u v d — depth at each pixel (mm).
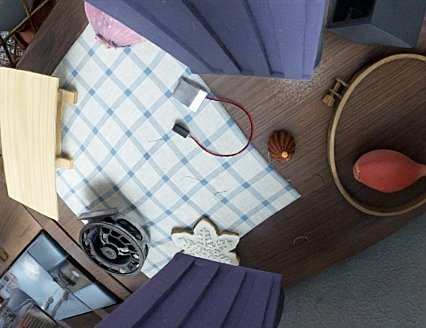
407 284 246
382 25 108
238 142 246
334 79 205
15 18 631
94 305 425
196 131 248
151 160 270
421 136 208
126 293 392
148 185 285
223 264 53
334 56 195
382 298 260
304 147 239
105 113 253
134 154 270
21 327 270
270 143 236
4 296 563
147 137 259
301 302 353
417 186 233
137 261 291
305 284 377
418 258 259
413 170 189
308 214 271
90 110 254
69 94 240
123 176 285
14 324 272
